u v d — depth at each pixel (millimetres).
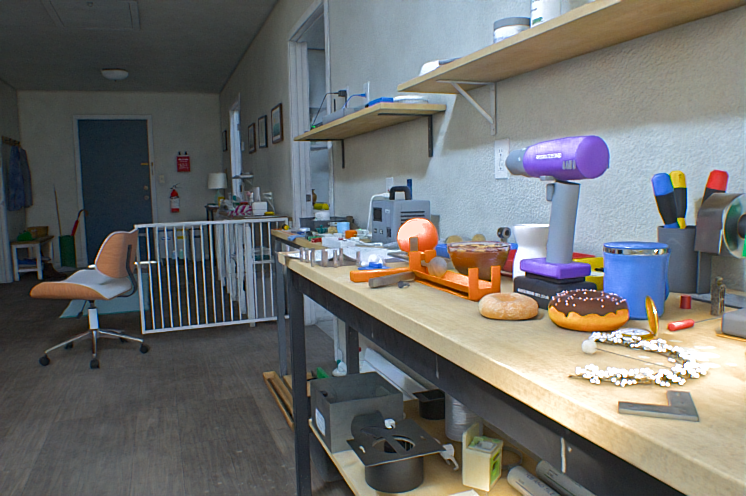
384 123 2269
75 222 7658
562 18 1031
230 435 2349
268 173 5045
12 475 2010
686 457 387
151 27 4848
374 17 2468
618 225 1222
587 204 1309
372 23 2495
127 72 6527
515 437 640
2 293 5876
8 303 5315
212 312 4752
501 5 1573
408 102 1908
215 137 8353
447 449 1444
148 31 4967
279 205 4669
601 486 511
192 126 8224
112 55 5779
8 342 3883
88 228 7875
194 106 8206
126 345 3769
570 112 1341
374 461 1289
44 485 1941
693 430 425
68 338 3681
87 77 6817
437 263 1086
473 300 930
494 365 618
